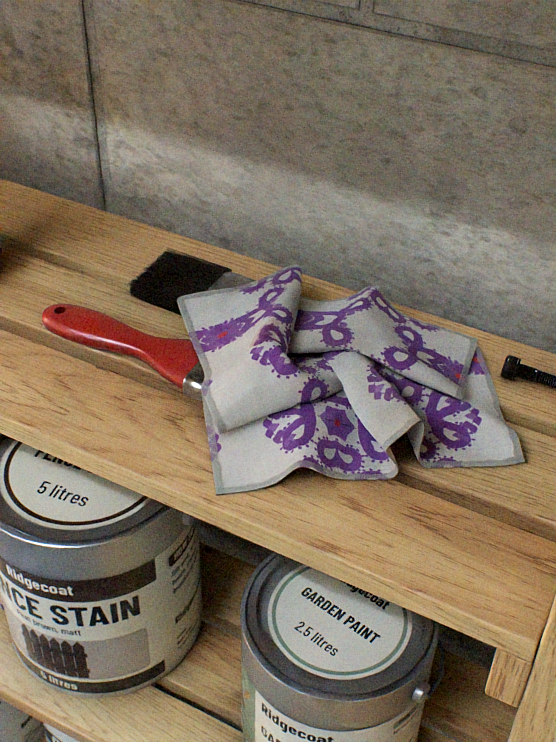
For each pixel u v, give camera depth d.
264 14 0.667
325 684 0.734
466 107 0.635
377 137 0.679
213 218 0.795
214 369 0.635
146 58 0.735
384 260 0.737
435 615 0.532
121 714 0.886
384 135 0.676
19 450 0.844
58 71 0.784
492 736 0.876
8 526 0.777
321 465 0.584
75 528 0.779
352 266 0.755
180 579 0.858
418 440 0.588
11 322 0.709
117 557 0.779
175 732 0.873
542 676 0.518
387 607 0.795
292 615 0.788
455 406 0.633
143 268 0.758
